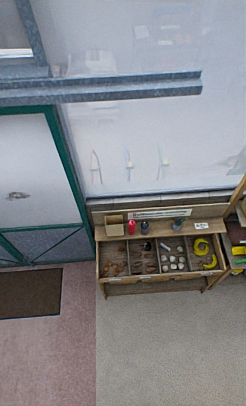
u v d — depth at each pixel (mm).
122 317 2840
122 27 1137
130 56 1243
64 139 1527
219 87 1418
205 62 1294
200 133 1696
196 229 2118
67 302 2931
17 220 2224
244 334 2737
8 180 1754
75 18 1098
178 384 2535
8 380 2588
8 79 1198
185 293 2952
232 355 2646
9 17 1090
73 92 1197
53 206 2070
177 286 2679
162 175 2049
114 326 2798
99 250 2427
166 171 2009
